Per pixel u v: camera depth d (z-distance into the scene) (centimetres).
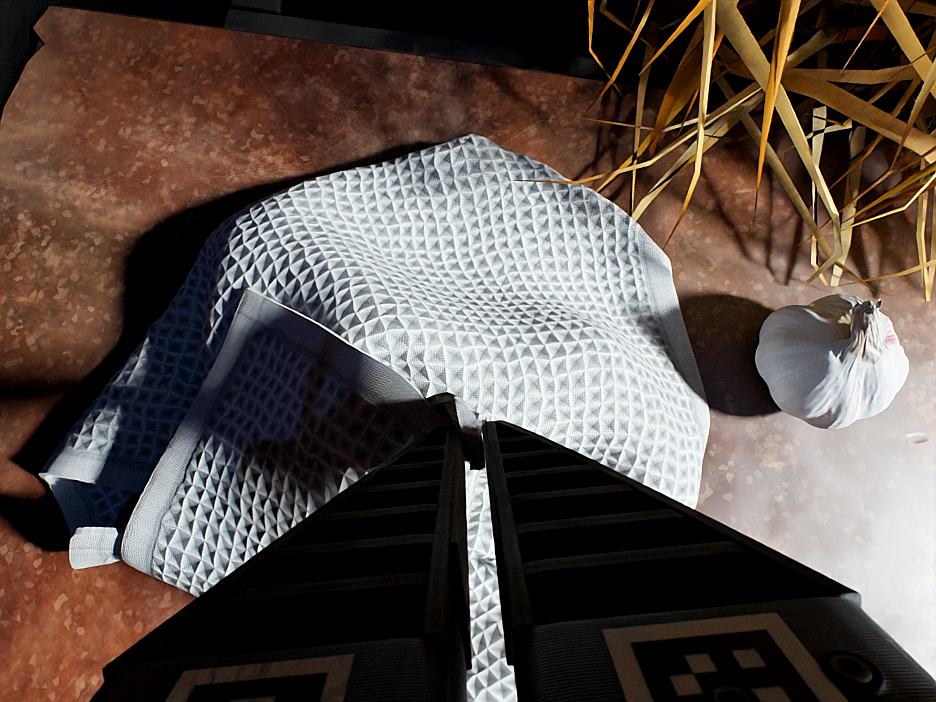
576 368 19.2
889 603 21.7
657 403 20.4
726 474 22.8
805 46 21.8
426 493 10.6
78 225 25.8
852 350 19.2
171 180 26.2
